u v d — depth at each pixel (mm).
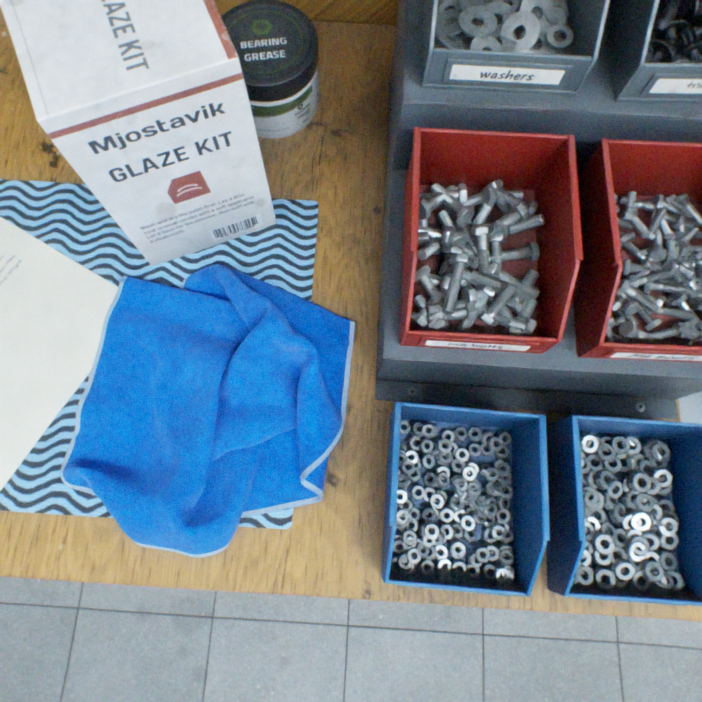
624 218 376
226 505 378
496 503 395
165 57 289
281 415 393
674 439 399
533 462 359
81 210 462
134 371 418
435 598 379
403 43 356
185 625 1163
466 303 349
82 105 280
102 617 1165
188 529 363
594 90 336
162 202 376
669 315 354
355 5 507
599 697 1134
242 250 453
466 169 371
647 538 389
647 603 380
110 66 287
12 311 434
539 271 369
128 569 382
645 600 353
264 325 374
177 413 402
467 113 340
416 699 1128
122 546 387
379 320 423
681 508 385
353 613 1174
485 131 336
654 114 332
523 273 372
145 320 427
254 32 440
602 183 331
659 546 387
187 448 384
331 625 1167
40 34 293
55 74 285
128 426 406
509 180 381
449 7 349
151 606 1173
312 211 466
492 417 369
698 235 374
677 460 394
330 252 456
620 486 389
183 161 347
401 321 355
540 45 341
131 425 407
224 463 394
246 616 1170
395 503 337
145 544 382
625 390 403
